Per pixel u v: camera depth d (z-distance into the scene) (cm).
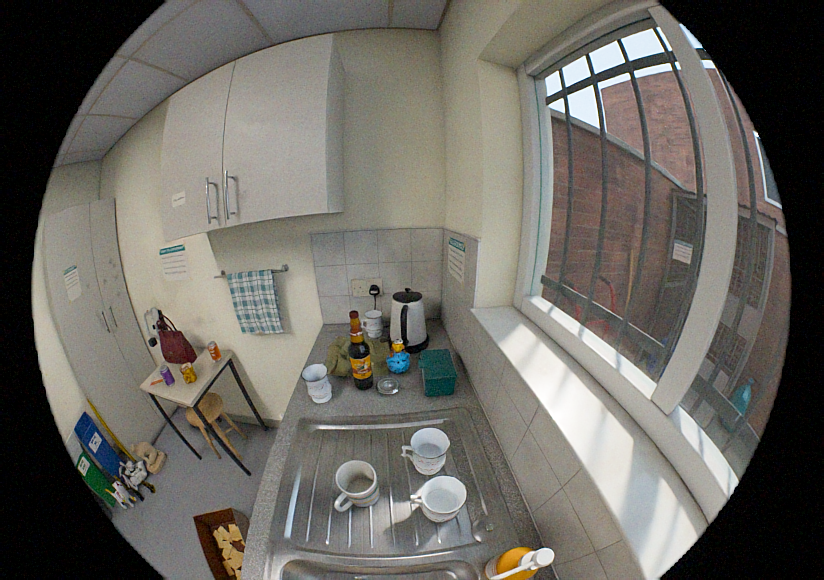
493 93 48.3
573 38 19.9
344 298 109.5
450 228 92.5
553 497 25.0
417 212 100.1
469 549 24.1
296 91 50.9
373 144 87.2
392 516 32.7
